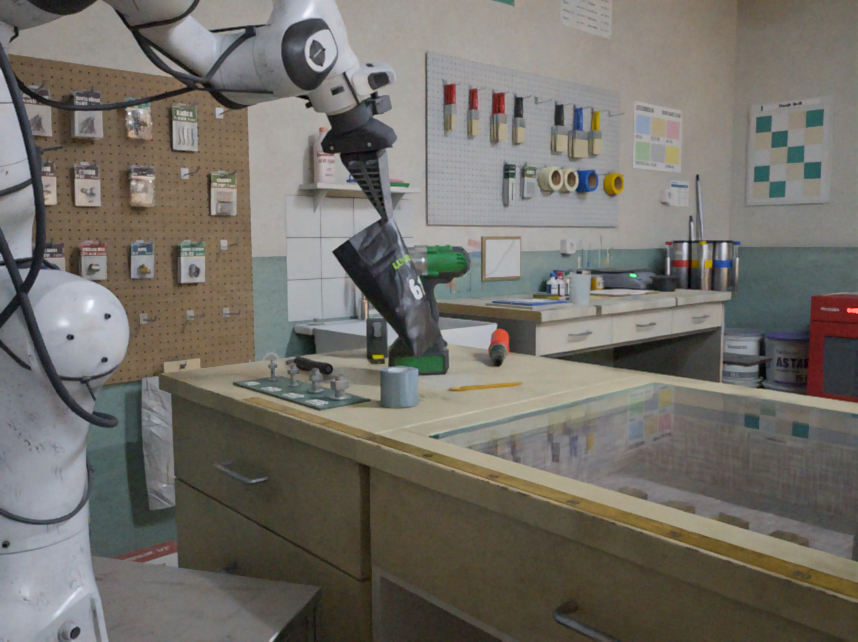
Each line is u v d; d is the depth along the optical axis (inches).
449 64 123.72
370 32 113.56
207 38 38.97
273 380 49.27
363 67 43.61
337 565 38.65
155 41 35.76
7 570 25.85
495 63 131.77
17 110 22.05
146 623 32.04
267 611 33.02
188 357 97.10
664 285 141.49
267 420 41.92
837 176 172.13
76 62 86.49
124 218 90.44
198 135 95.82
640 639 25.12
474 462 31.73
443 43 123.42
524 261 140.68
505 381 49.70
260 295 104.43
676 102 171.45
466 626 41.43
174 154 93.93
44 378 23.91
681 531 24.04
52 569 26.62
